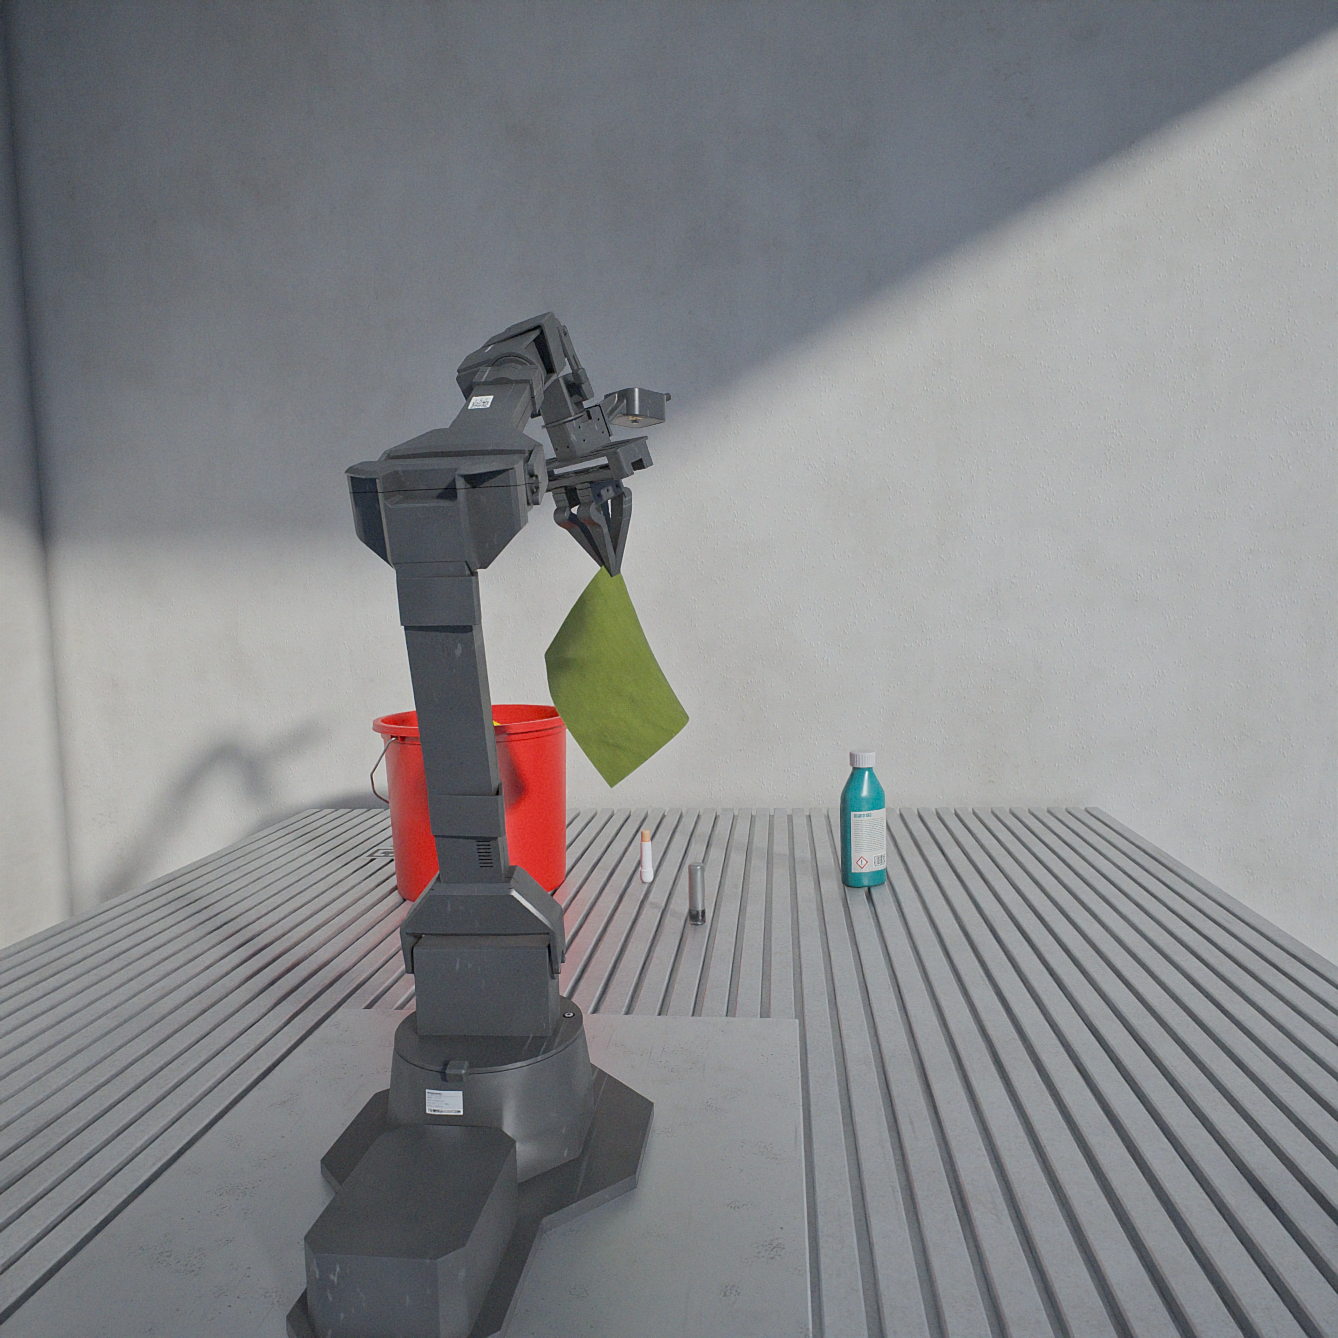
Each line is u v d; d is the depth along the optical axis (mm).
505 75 1694
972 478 1656
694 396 1700
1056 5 1581
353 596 1804
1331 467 1587
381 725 1200
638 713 895
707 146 1664
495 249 1721
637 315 1701
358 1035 821
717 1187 595
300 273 1766
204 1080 769
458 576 542
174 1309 504
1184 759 1651
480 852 602
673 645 1740
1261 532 1608
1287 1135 650
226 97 1756
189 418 1814
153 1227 572
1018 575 1659
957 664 1683
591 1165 607
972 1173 618
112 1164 655
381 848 1491
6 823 1766
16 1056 821
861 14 1617
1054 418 1632
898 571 1683
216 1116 721
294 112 1744
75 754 1897
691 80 1658
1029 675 1671
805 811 1736
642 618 1743
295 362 1781
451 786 588
